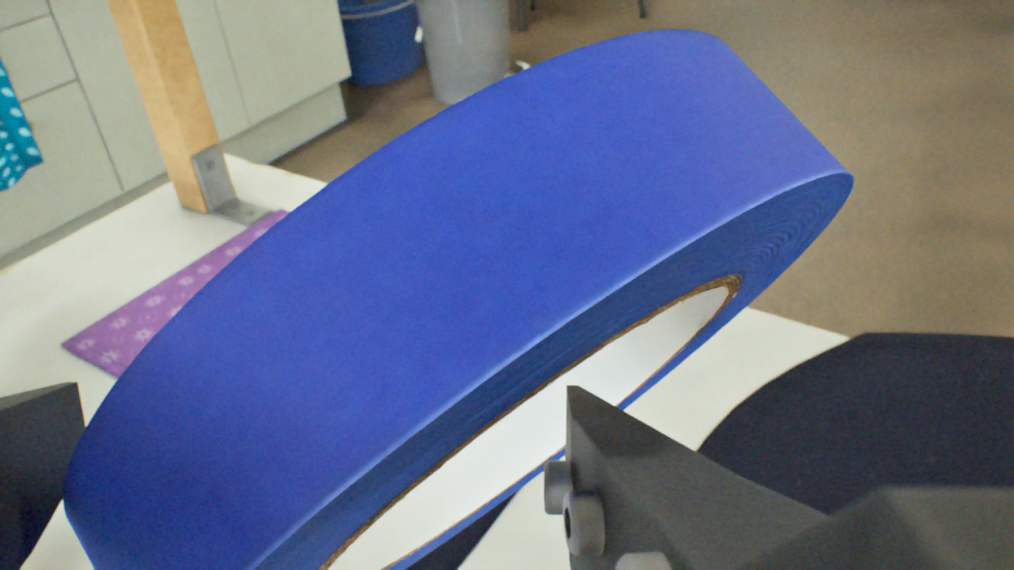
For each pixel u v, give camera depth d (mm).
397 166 80
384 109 2652
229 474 79
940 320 1582
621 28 3057
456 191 79
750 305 1673
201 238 559
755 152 90
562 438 169
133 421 85
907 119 2262
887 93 2405
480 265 76
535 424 171
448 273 76
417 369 74
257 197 600
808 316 1628
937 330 1560
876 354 405
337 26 2398
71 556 352
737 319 438
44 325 493
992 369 390
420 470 90
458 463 168
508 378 78
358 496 81
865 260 1759
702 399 393
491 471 168
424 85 2785
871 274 1718
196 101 552
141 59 525
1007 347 401
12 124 466
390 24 2735
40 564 350
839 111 2340
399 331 75
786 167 91
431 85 2780
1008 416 366
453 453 94
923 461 350
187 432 81
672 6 3204
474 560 332
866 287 1685
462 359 74
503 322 74
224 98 2155
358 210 79
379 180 79
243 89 2195
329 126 2571
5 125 462
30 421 98
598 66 88
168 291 507
